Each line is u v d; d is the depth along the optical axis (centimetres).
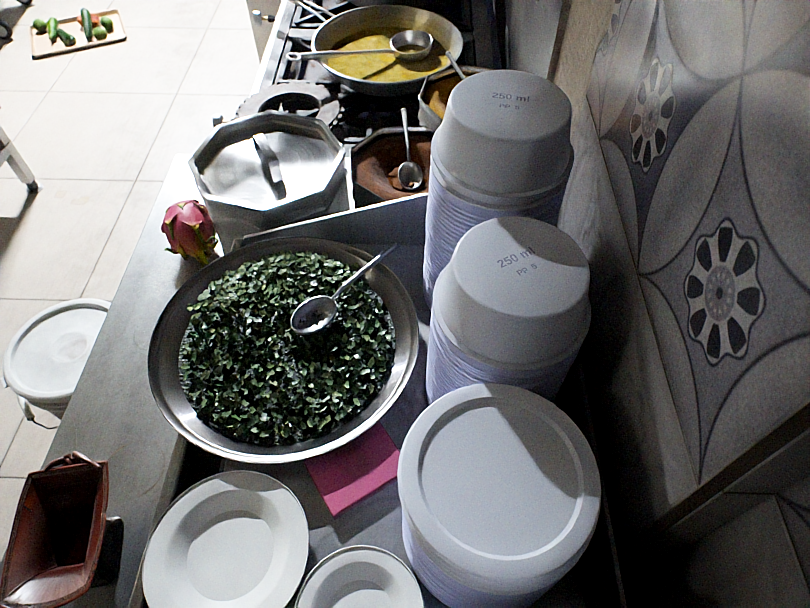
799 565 27.8
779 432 24.0
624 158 41.8
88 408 72.4
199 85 262.7
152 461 68.2
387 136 76.5
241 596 41.2
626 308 40.7
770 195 24.5
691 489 30.7
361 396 50.1
